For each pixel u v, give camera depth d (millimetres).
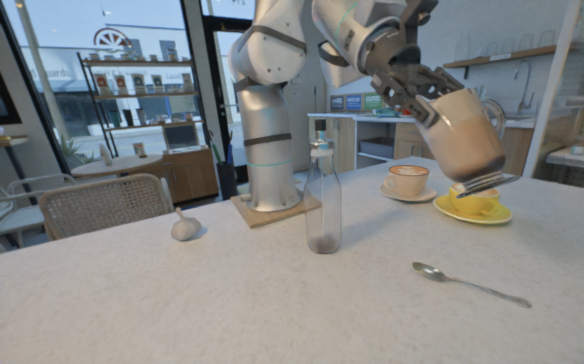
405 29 341
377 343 279
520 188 674
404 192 644
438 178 795
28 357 290
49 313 354
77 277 429
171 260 459
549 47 1442
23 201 2428
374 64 374
